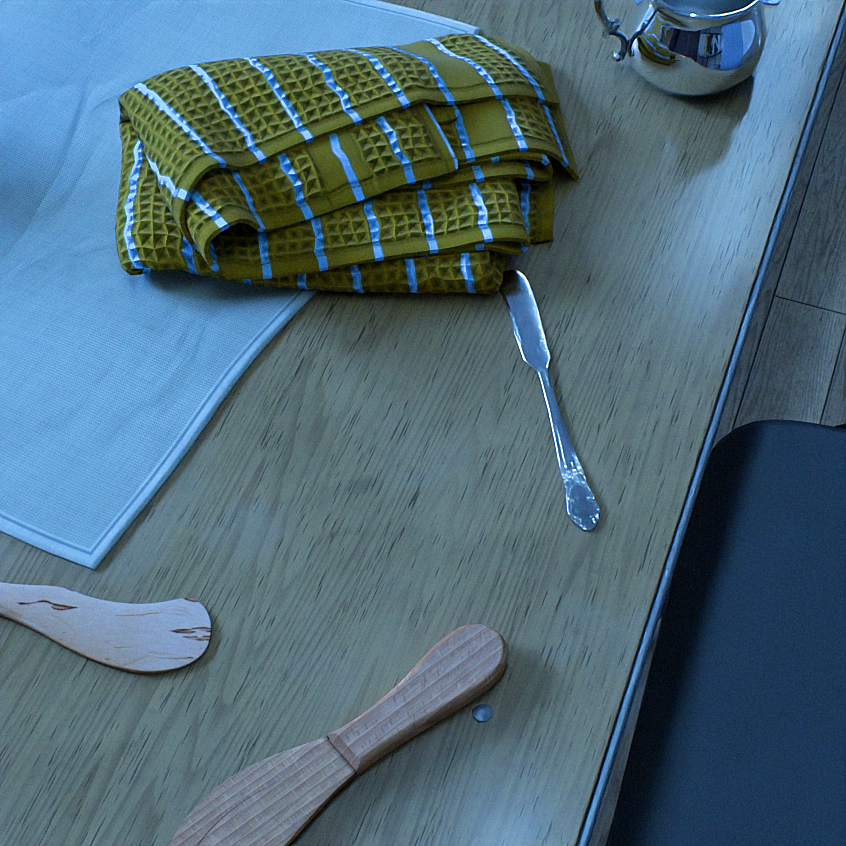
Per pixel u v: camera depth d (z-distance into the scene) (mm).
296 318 690
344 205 692
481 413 658
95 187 737
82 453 645
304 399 663
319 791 550
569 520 625
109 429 653
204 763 565
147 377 669
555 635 594
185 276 703
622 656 589
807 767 856
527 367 672
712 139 755
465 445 648
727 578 927
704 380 667
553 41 799
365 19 808
